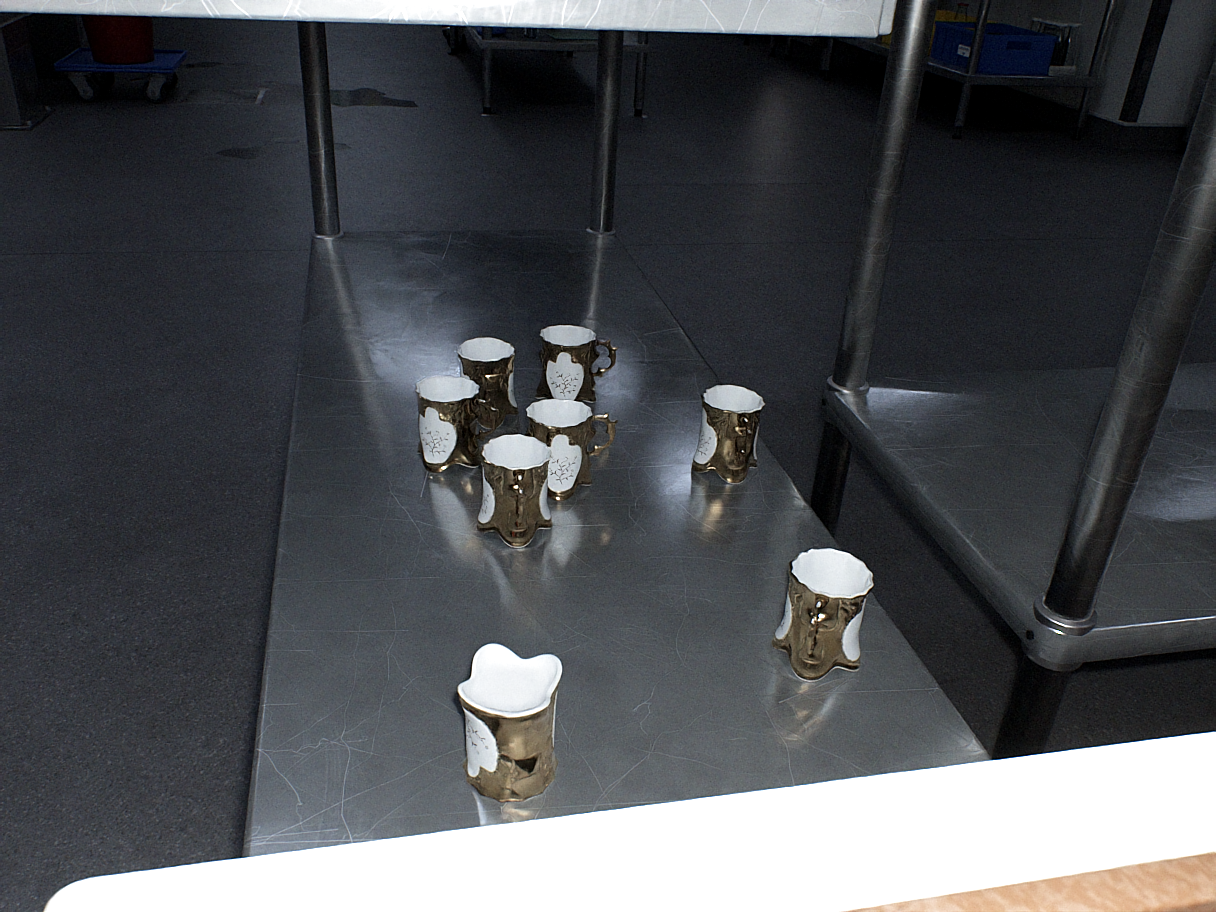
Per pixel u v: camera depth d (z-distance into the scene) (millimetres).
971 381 1239
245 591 1294
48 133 3341
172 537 1389
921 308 2326
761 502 967
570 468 942
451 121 3830
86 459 1556
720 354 2035
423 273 1473
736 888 250
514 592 825
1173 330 701
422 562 855
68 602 1257
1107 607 849
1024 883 232
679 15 401
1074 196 3318
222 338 1977
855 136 3976
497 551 874
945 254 2695
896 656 780
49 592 1272
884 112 1050
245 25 5805
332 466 984
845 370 1183
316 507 920
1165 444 1118
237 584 1306
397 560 855
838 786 254
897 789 254
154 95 3809
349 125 3679
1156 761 267
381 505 928
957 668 1235
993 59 3946
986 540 930
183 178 2954
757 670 758
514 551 876
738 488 988
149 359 1877
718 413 967
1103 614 841
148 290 2176
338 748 669
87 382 1782
